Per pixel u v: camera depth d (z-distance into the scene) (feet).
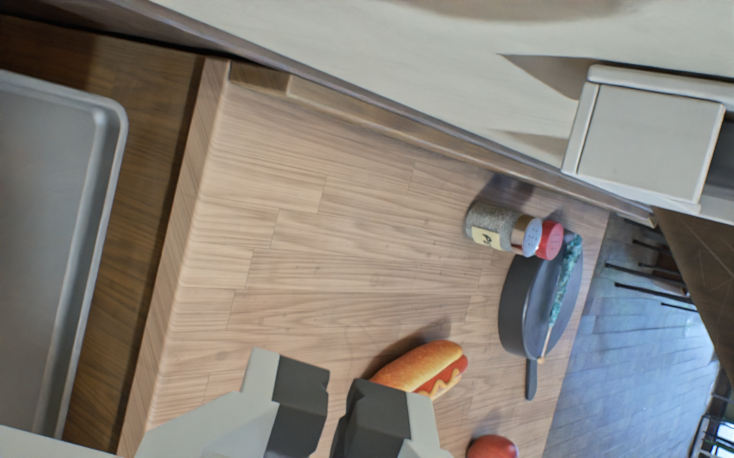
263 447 0.381
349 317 2.225
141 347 1.739
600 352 13.536
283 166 1.839
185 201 1.684
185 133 1.743
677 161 0.653
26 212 1.561
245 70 1.596
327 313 2.134
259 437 0.371
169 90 1.792
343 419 0.443
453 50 0.878
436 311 2.635
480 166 2.508
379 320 2.358
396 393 0.424
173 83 1.784
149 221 1.800
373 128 1.882
